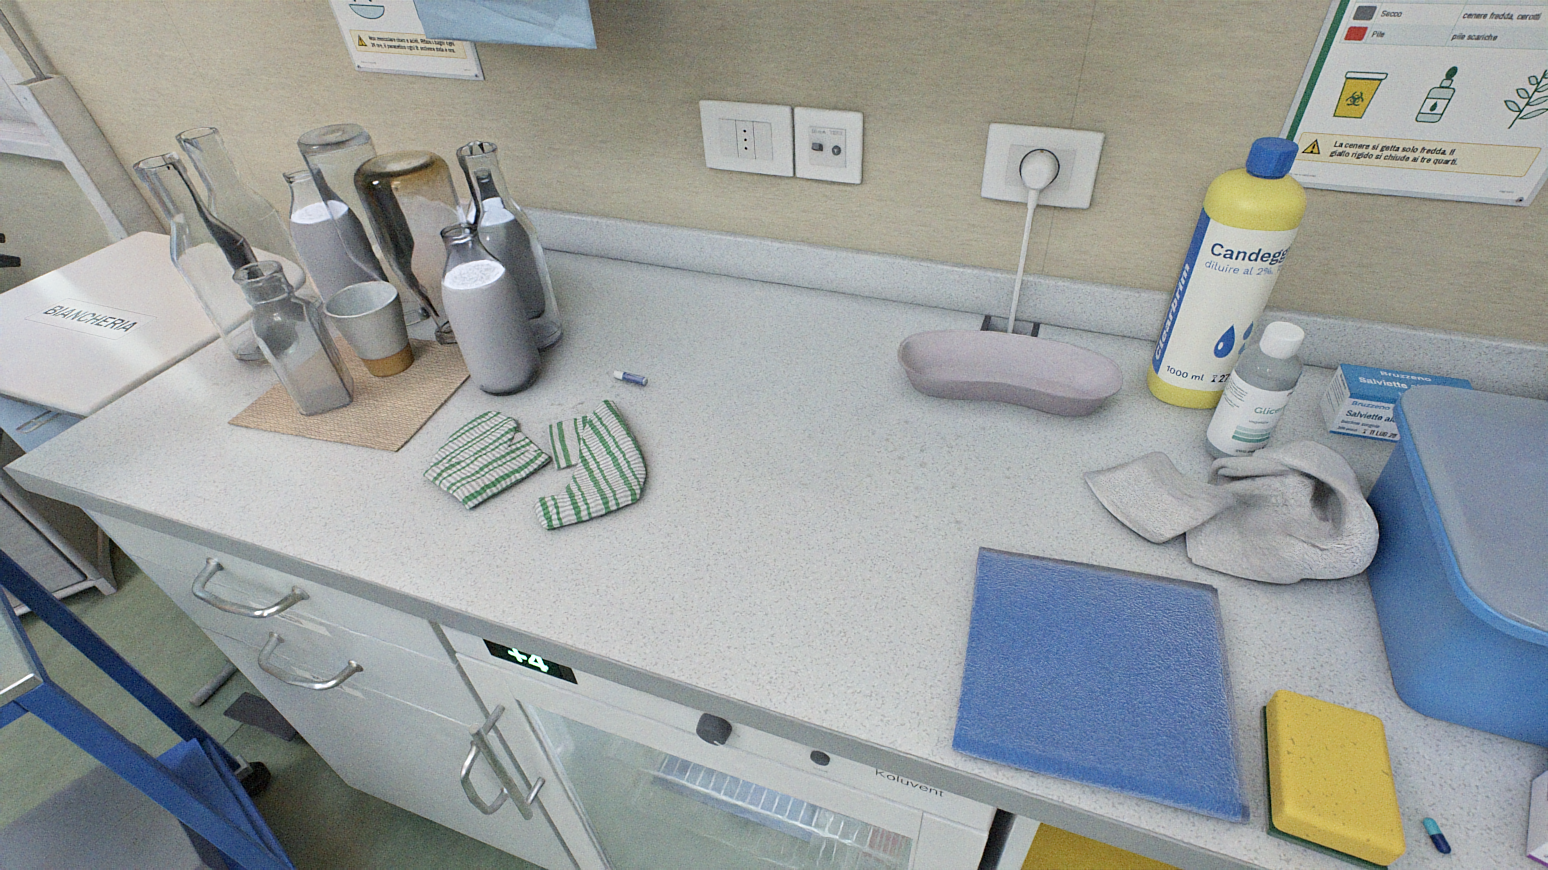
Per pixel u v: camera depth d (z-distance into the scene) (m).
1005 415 0.819
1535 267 0.745
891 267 0.969
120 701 1.631
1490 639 0.484
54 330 1.102
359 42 1.041
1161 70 0.745
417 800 1.255
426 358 0.936
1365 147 0.726
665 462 0.782
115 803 1.134
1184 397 0.808
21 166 1.503
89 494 0.779
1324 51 0.691
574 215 1.096
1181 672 0.561
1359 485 0.672
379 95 1.091
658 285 1.055
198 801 0.957
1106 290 0.891
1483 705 0.521
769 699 0.579
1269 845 0.489
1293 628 0.608
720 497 0.742
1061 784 0.522
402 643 0.817
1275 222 0.672
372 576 0.683
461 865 1.355
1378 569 0.623
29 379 1.010
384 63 1.049
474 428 0.824
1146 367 0.874
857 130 0.878
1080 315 0.922
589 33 0.761
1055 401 0.791
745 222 1.019
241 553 0.739
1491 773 0.519
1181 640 0.582
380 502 0.754
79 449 0.835
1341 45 0.684
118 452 0.828
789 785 0.698
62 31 1.228
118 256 1.276
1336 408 0.771
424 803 1.252
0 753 1.554
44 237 1.640
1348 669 0.580
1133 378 0.859
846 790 0.663
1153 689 0.553
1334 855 0.479
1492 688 0.508
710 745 0.701
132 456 0.822
